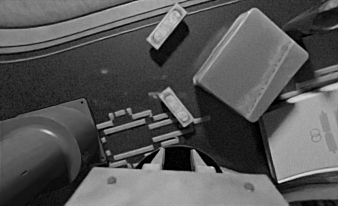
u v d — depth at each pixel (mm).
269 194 104
